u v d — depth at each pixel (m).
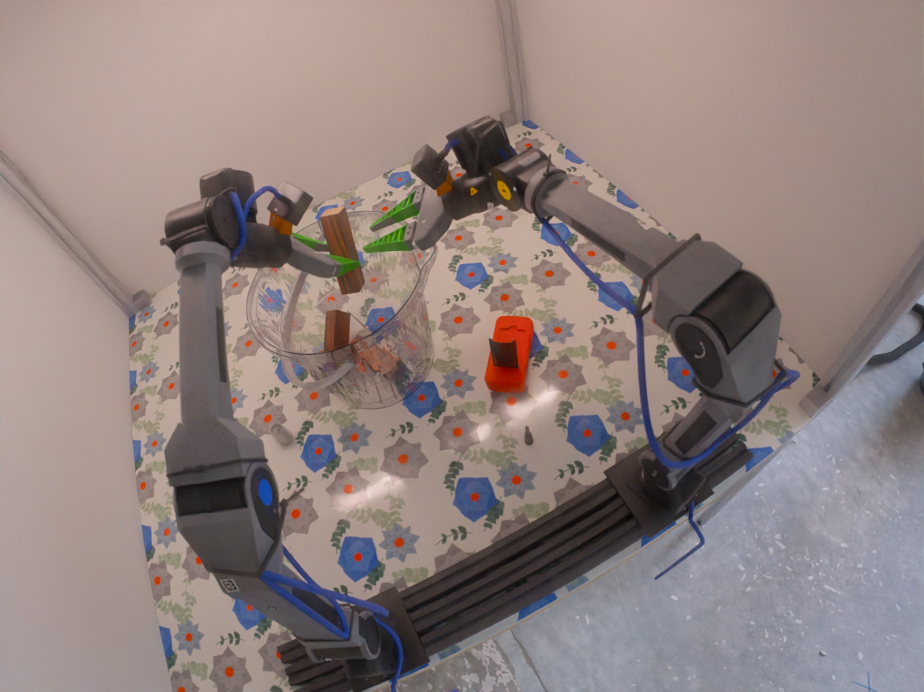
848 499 1.416
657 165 0.969
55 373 0.803
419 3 1.042
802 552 1.365
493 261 1.089
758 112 0.651
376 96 1.180
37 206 0.895
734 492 1.196
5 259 0.762
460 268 1.094
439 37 1.131
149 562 0.814
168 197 1.102
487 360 0.946
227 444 0.386
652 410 0.825
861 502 1.396
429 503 0.806
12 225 0.818
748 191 0.763
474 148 0.558
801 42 0.513
